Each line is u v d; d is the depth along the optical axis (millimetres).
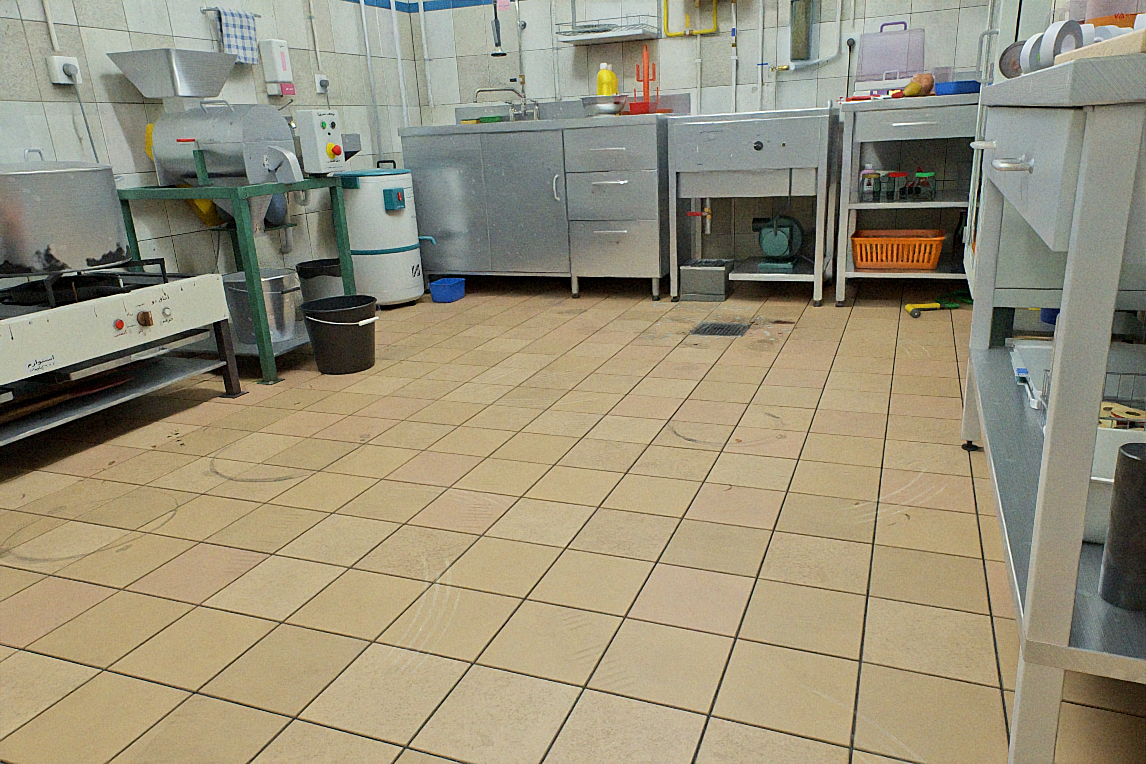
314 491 2069
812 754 1143
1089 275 805
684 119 3728
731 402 2557
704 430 2335
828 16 3933
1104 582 992
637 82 4352
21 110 2748
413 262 4167
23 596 1663
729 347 3167
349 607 1553
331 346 3024
